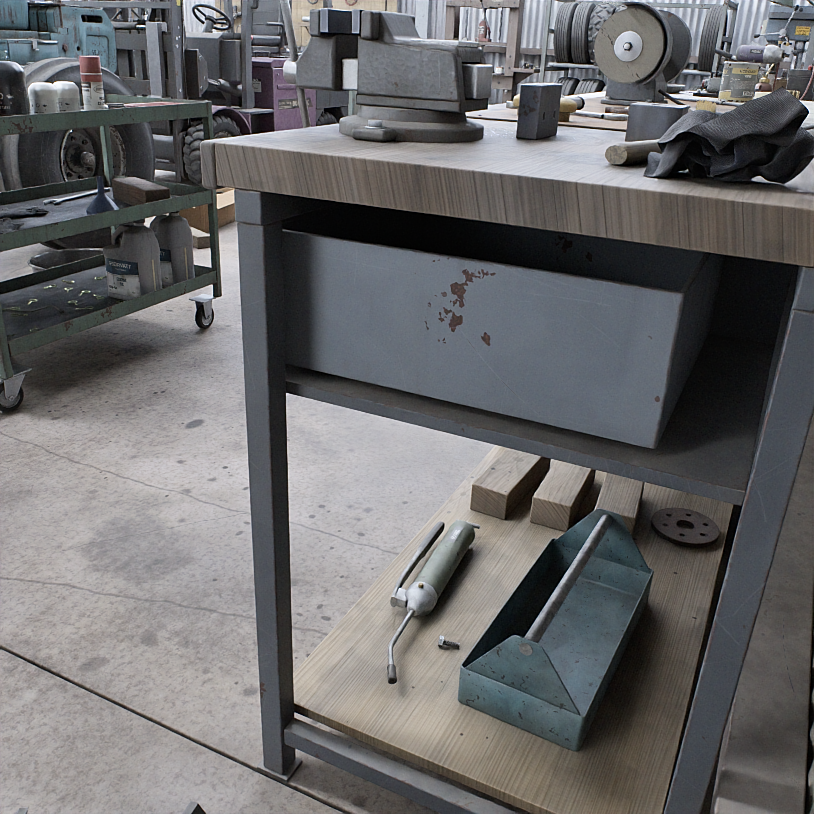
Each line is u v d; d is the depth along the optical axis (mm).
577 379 899
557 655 1419
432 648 1427
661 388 860
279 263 984
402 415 997
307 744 1260
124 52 5620
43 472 2187
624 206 746
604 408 897
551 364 906
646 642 1464
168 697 1465
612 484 1854
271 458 1067
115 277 2940
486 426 958
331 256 983
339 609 1715
